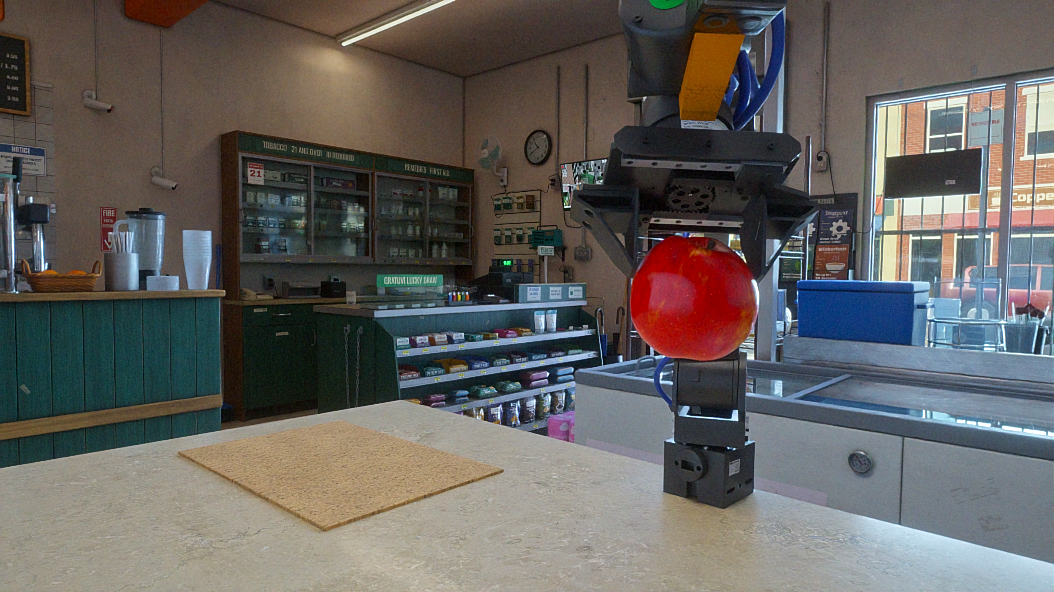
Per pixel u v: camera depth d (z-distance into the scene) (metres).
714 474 0.771
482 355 4.233
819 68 4.324
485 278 4.723
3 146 3.927
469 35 5.473
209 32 4.798
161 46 4.555
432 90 6.384
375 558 0.626
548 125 5.936
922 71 3.923
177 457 0.948
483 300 4.368
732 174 0.400
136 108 4.459
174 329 2.324
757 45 4.402
